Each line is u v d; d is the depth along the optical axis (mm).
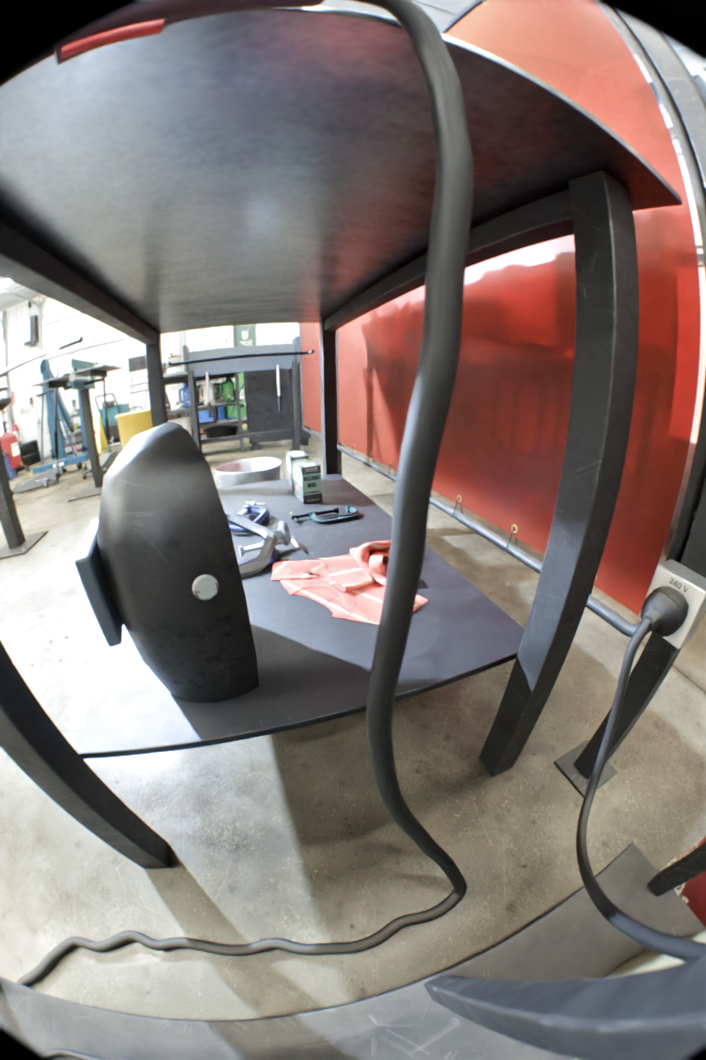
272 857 403
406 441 165
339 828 458
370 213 336
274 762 567
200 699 365
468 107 115
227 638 332
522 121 118
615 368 245
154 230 287
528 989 58
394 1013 130
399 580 189
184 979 191
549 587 380
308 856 411
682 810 371
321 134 163
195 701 368
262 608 549
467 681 754
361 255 498
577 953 154
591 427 286
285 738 618
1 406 3285
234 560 311
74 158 90
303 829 453
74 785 237
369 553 703
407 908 335
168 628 298
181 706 361
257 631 497
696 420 943
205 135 134
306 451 3304
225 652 337
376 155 201
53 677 670
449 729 638
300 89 99
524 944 182
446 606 556
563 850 382
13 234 133
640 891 193
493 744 522
